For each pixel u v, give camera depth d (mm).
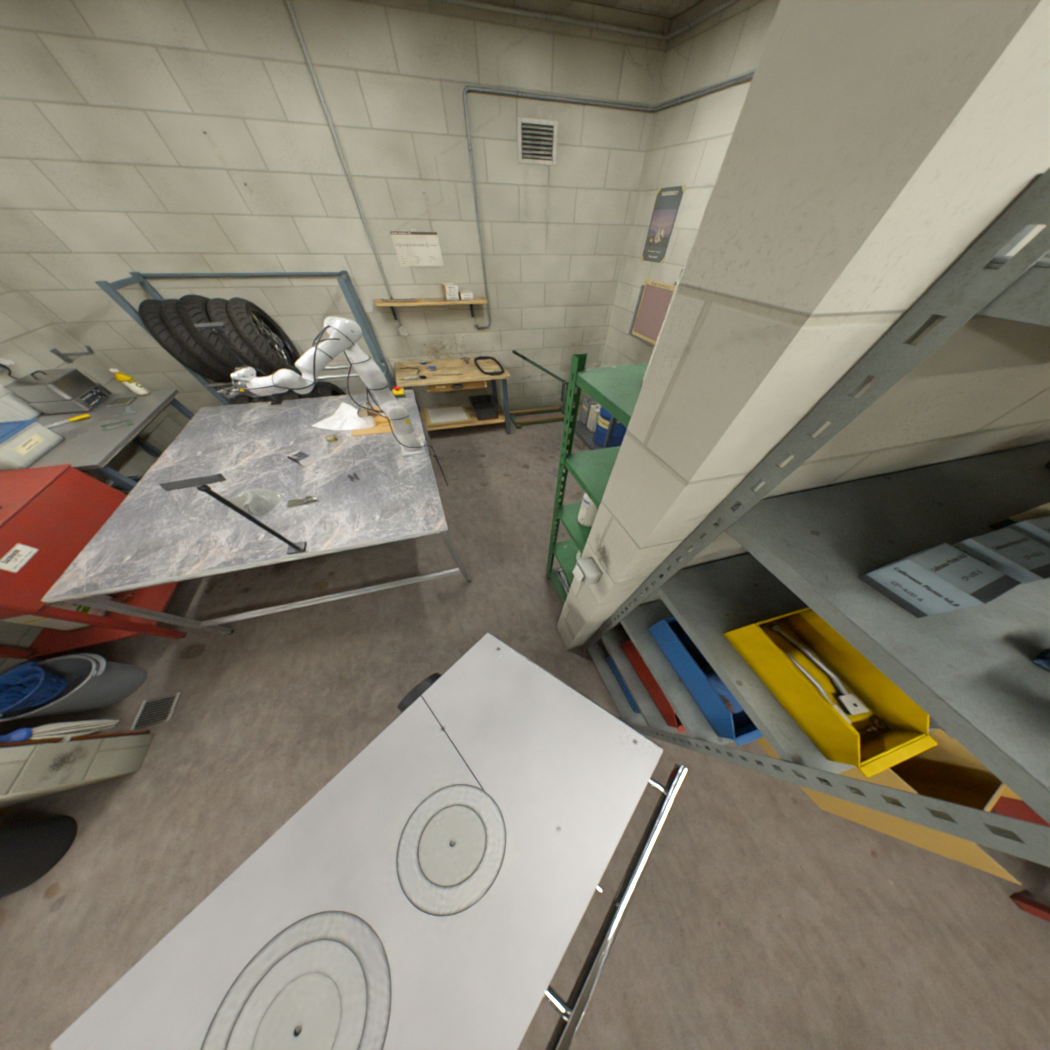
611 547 634
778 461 340
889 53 144
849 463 442
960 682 281
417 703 778
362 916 542
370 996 487
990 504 463
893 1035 876
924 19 133
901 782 846
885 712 493
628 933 990
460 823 627
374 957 513
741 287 238
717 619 626
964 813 280
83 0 1241
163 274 1914
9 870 961
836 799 1104
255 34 1386
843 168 169
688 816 1187
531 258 2361
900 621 323
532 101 1740
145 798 1187
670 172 1912
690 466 349
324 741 1327
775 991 922
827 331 219
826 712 441
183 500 1383
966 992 928
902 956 971
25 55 1299
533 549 2111
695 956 962
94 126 1469
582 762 702
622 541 576
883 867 1105
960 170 152
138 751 1260
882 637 310
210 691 1452
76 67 1346
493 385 3133
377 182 1843
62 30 1277
